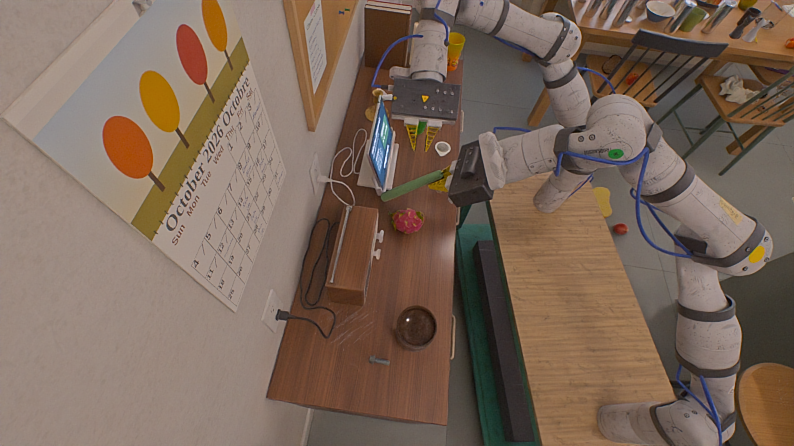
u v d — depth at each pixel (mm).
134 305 354
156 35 325
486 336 1601
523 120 2546
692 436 700
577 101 920
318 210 1114
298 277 987
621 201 2232
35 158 239
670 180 499
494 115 2553
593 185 2283
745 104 1917
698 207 518
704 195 515
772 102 2109
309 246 1030
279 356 880
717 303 633
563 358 1064
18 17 217
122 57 291
